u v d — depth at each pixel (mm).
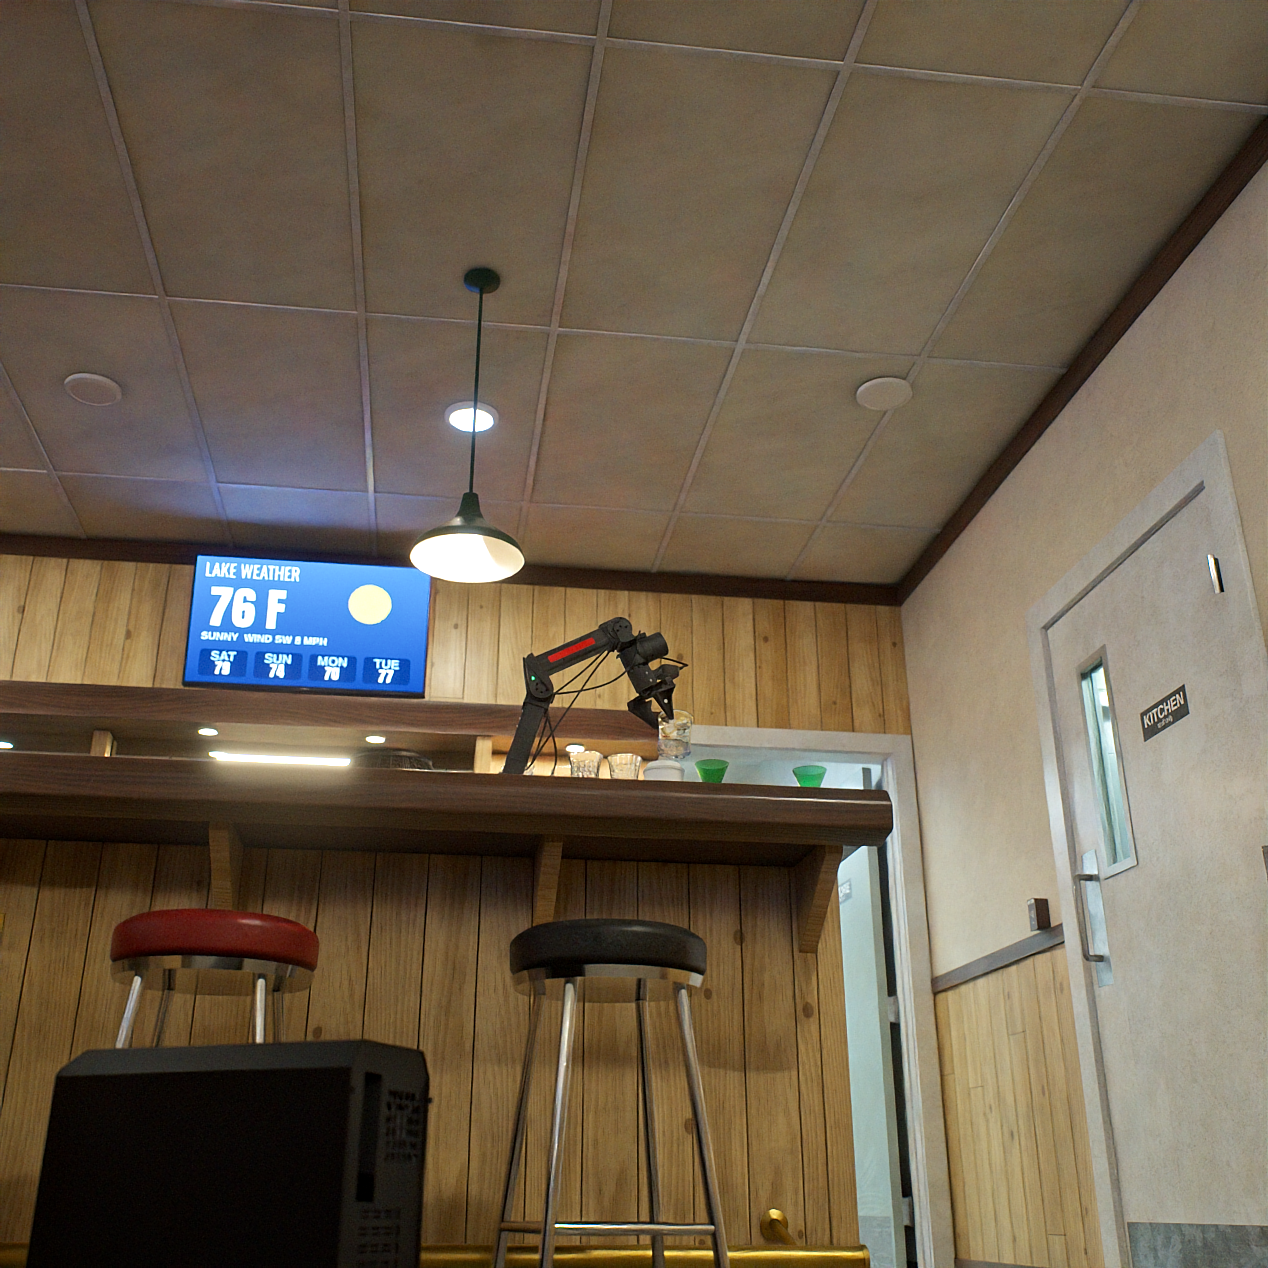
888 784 5985
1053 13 3270
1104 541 4314
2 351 4608
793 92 3509
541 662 3318
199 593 5673
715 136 3655
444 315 4402
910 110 3563
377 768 2770
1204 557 3778
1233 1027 3515
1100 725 4400
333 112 3585
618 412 4933
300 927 2434
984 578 5316
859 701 6063
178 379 4756
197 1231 1778
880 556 6009
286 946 2388
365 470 5338
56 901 2971
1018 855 4860
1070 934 4388
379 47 3382
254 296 4317
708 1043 3024
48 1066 2840
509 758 3214
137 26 3328
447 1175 2853
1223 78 3454
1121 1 3236
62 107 3576
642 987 2470
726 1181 2916
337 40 3363
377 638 5717
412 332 4489
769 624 6157
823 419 4966
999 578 5171
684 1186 2902
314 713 5438
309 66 3441
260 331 4490
